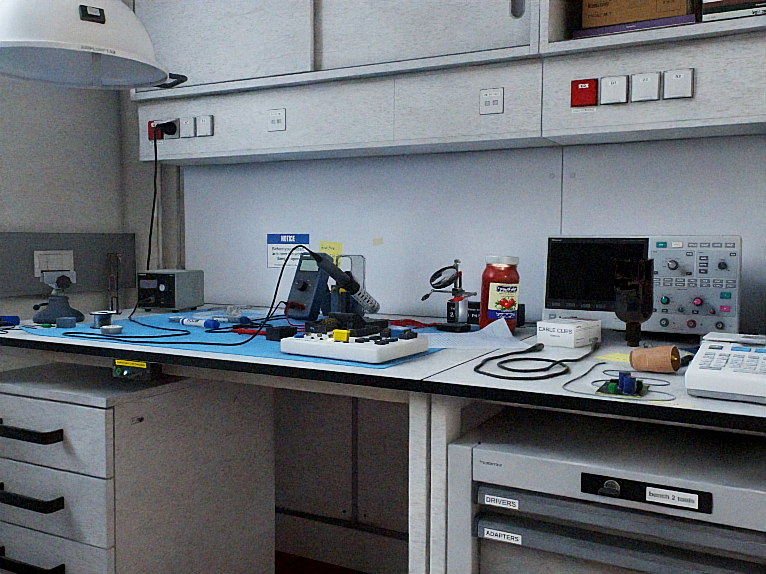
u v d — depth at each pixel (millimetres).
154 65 1545
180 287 2022
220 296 2272
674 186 1642
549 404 1002
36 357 1568
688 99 1454
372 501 2105
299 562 2327
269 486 1945
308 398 2192
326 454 2171
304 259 1872
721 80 1425
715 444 1120
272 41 1884
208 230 2281
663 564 965
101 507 1481
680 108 1462
